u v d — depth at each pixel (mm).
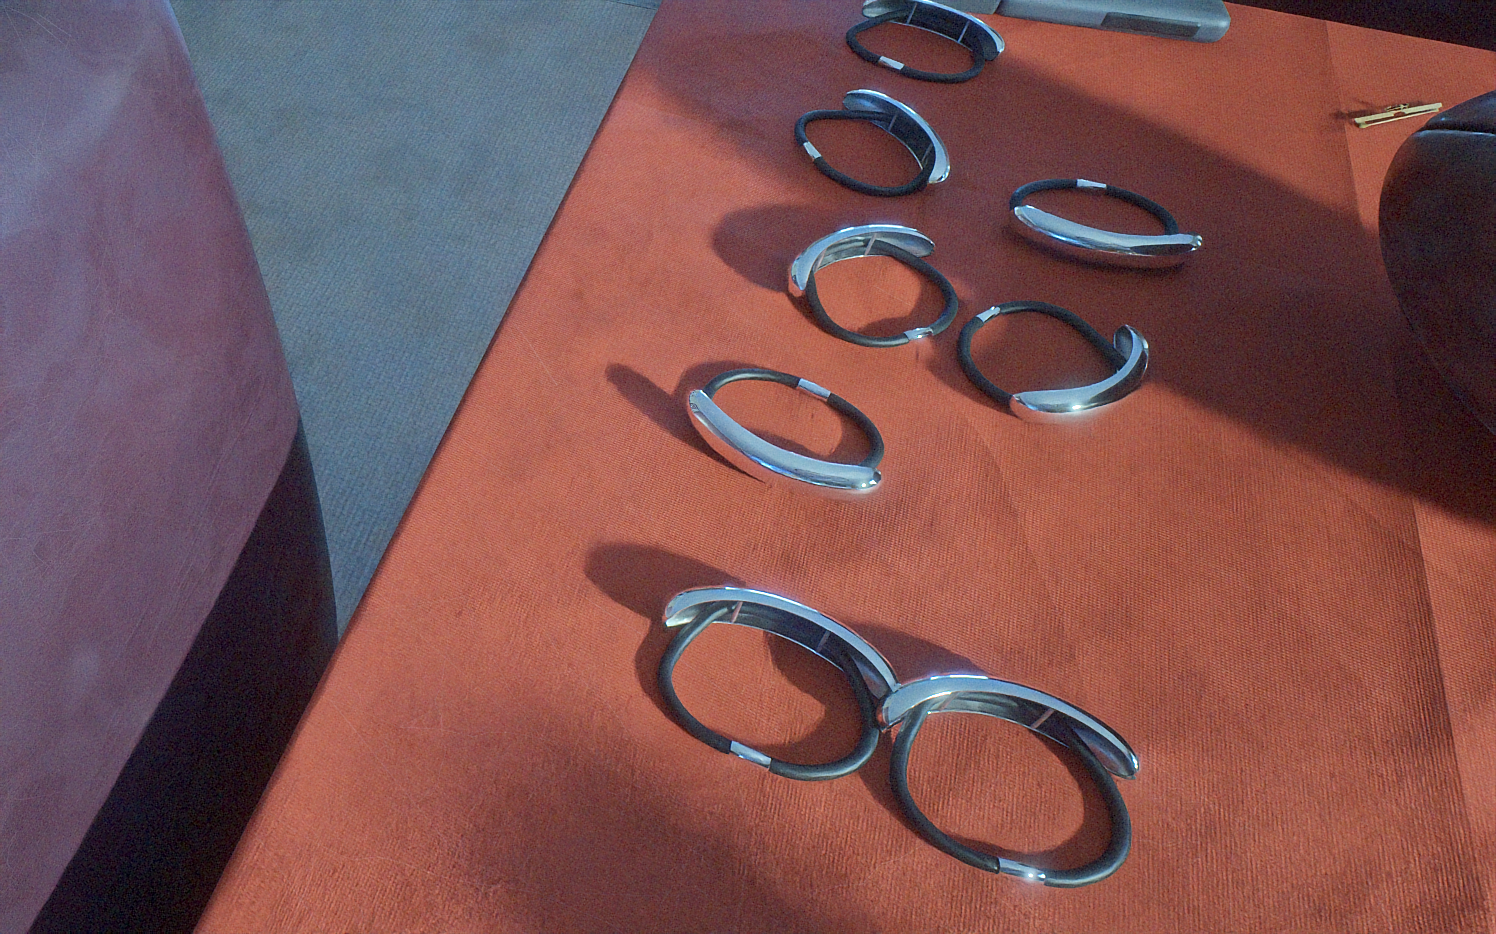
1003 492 480
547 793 407
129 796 451
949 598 448
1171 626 434
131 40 418
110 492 416
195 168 454
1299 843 379
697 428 502
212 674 500
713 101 678
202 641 487
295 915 384
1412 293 464
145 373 430
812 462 476
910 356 534
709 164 639
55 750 404
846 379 527
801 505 482
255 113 1915
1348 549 451
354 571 1294
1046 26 709
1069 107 653
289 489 553
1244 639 428
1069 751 404
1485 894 365
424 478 503
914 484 485
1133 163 616
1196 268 560
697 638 443
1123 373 497
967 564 458
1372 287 544
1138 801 391
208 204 464
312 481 590
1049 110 652
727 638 443
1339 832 380
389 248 1662
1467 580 439
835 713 419
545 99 1887
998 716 414
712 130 659
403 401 1461
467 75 1949
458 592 464
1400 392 501
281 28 2092
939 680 408
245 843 401
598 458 505
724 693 428
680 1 754
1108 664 425
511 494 495
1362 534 455
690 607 451
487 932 377
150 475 438
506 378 540
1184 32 680
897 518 474
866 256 580
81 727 415
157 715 461
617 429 516
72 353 394
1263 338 527
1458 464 474
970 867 381
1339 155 609
